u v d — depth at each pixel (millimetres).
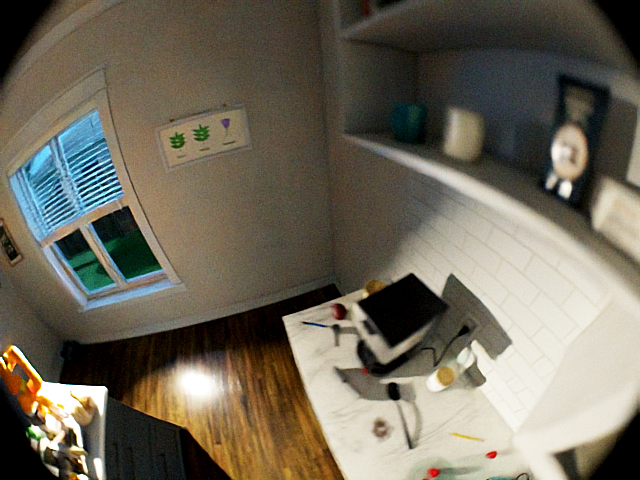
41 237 745
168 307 1675
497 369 484
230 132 1185
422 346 677
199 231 1457
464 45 325
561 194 193
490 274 512
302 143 1425
